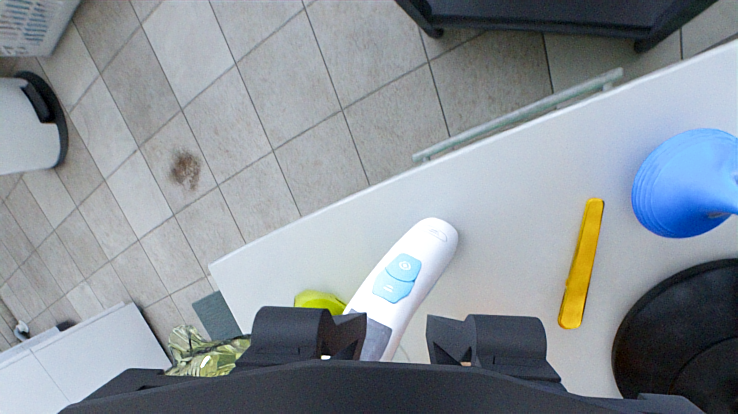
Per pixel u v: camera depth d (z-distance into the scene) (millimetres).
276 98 996
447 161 250
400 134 949
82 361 1431
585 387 306
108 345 1530
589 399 65
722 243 216
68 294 1837
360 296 205
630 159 211
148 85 1090
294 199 1156
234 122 1074
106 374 1512
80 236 1573
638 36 601
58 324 1882
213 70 1004
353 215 296
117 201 1394
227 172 1176
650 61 693
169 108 1112
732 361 194
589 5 592
